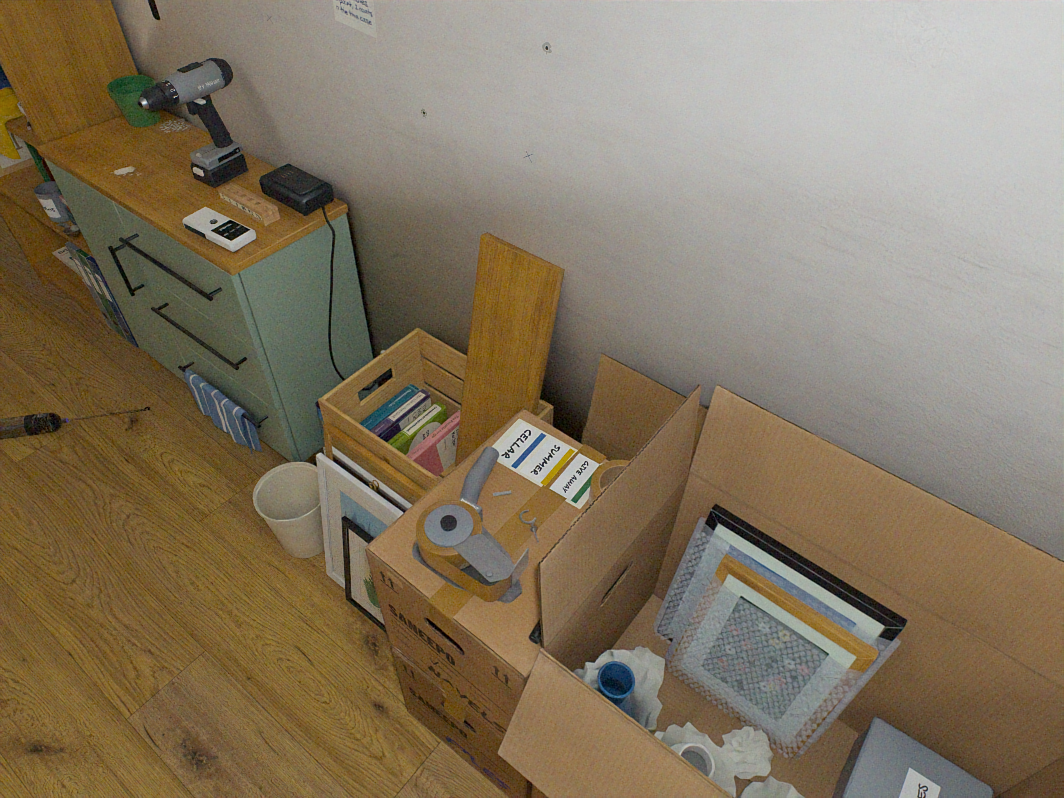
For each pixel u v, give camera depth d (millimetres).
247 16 1479
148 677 1667
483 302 1451
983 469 1020
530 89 1135
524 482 1248
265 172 1701
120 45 1814
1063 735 952
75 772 1529
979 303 893
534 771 966
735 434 1024
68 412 2215
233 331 1641
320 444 1961
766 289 1073
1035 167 777
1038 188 786
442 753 1567
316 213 1588
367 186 1554
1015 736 1008
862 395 1074
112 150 1754
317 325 1737
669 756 841
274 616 1774
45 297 2585
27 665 1681
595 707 887
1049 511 994
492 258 1387
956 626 964
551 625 915
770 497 1049
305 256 1606
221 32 1567
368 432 1476
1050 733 965
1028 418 938
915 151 841
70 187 1772
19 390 2273
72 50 1737
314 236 1599
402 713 1622
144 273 1796
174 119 1870
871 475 915
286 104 1568
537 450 1295
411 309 1727
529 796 1449
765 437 991
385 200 1542
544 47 1075
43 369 2339
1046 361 884
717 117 968
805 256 1003
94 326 2485
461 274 1523
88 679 1662
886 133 849
